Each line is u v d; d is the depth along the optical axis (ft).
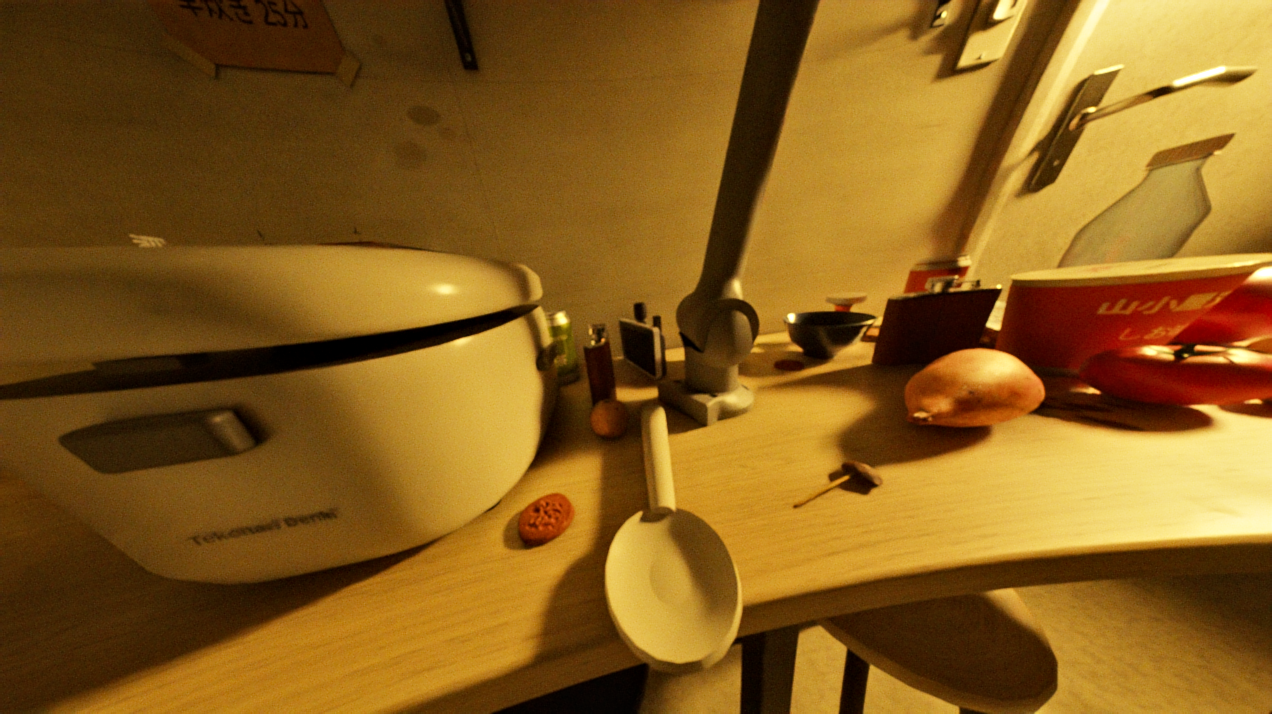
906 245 1.934
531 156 1.453
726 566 0.485
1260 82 1.921
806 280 1.914
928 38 1.561
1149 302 0.925
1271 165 2.113
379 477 0.518
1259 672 2.166
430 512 0.575
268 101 1.290
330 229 1.450
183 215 1.382
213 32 1.221
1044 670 1.065
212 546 0.525
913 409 0.763
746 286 1.864
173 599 0.647
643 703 2.007
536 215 1.543
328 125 1.329
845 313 1.515
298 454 0.477
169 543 0.519
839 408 0.996
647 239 1.669
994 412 0.742
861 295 1.598
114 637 0.601
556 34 1.325
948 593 0.536
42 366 1.524
